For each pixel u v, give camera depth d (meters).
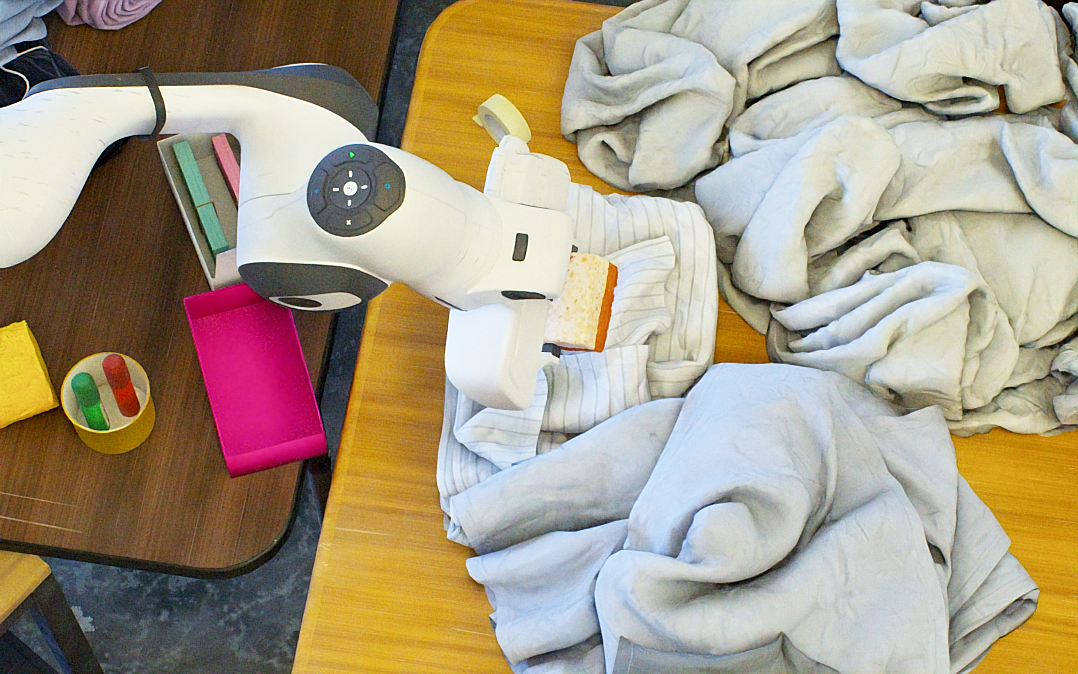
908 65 2.389
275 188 1.900
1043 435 2.372
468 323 2.000
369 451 2.374
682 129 2.432
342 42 2.592
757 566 2.140
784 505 2.166
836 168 2.318
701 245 2.353
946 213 2.348
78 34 2.600
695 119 2.424
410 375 2.405
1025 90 2.429
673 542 2.160
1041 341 2.349
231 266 2.413
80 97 1.864
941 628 2.162
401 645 2.296
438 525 2.343
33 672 2.938
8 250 1.832
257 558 2.365
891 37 2.416
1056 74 2.429
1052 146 2.368
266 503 2.386
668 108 2.432
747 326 2.422
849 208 2.314
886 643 2.139
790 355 2.339
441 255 1.875
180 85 1.898
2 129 1.827
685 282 2.362
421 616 2.307
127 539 2.373
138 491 2.392
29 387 2.363
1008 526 2.336
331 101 1.917
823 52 2.446
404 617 2.307
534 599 2.255
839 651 2.144
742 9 2.455
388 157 1.834
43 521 2.381
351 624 2.304
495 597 2.301
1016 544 2.328
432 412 2.389
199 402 2.429
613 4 3.475
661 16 2.503
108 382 2.354
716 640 2.129
